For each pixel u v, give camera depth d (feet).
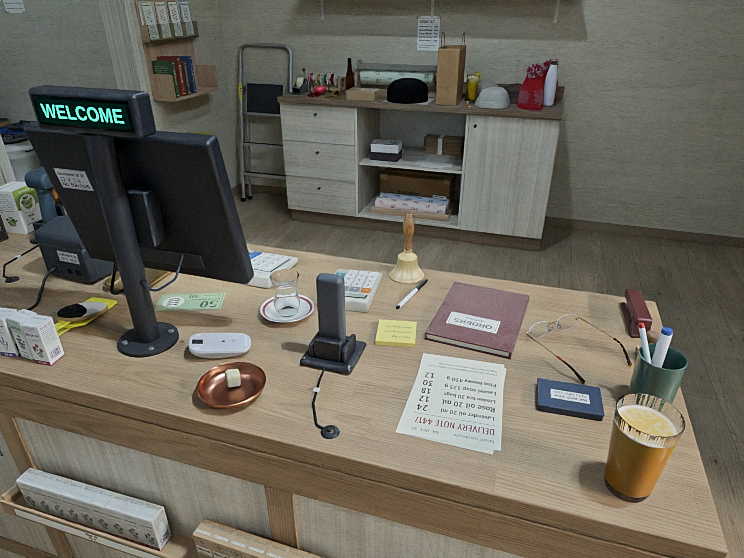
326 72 12.703
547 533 2.350
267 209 13.718
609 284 10.217
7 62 15.407
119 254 3.003
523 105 10.241
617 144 11.497
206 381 2.956
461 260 11.126
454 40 11.527
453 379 3.023
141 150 2.808
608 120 11.334
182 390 2.952
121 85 10.745
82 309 3.574
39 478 3.372
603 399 2.887
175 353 3.253
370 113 12.042
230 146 14.120
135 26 10.345
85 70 14.728
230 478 2.917
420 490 2.477
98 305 3.640
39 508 3.441
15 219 4.784
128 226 2.955
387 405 2.845
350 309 3.672
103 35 14.057
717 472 6.231
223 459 2.828
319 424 2.721
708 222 11.666
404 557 2.771
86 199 3.192
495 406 2.827
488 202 11.194
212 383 2.973
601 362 3.174
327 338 3.080
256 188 14.765
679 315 9.242
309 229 12.569
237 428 2.696
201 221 3.016
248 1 12.487
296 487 2.748
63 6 14.021
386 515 2.631
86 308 3.596
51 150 3.012
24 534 4.087
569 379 3.035
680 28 10.218
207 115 12.962
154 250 3.294
